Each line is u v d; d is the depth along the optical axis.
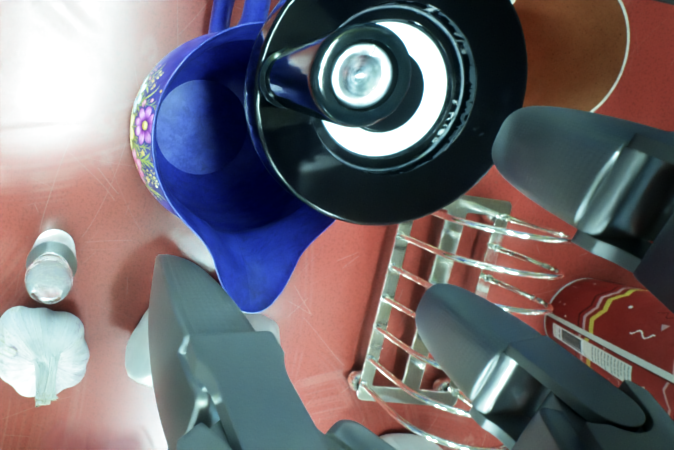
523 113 0.131
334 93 0.126
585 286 0.379
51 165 0.329
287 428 0.068
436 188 0.197
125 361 0.333
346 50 0.124
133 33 0.319
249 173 0.326
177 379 0.082
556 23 0.308
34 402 0.359
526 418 0.142
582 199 0.114
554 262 0.387
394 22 0.190
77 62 0.318
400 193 0.196
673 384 0.297
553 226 0.381
